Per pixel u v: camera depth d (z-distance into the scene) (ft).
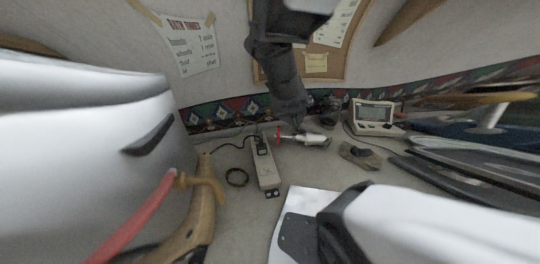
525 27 1.616
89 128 0.259
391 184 0.795
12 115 0.232
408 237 0.193
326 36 1.034
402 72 1.599
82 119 0.257
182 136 0.615
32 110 0.242
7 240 0.225
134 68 0.887
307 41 0.453
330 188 0.836
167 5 0.746
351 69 1.373
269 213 0.729
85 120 0.258
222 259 0.534
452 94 1.807
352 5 0.943
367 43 1.204
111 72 0.308
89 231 0.264
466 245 0.176
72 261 0.273
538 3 1.478
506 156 0.811
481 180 0.722
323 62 1.225
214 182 0.400
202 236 0.501
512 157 0.805
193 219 0.463
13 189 0.221
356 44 1.179
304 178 0.966
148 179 0.325
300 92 0.746
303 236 0.538
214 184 0.396
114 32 0.792
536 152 1.095
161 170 0.373
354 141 1.261
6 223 0.220
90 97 0.271
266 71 0.560
